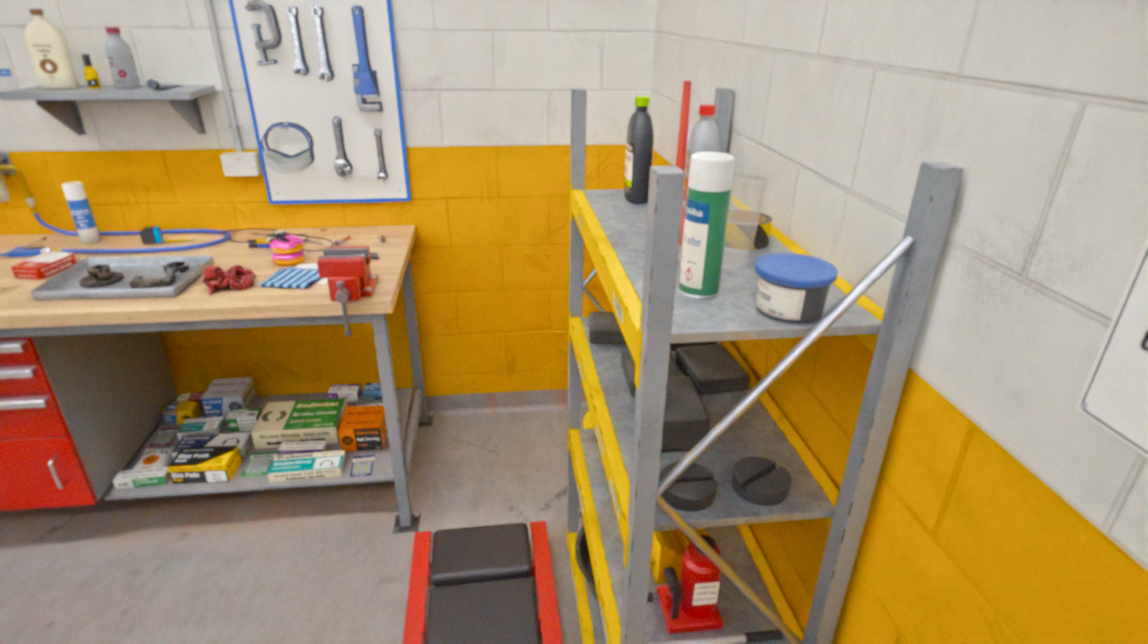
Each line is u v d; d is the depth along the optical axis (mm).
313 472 2240
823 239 1205
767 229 1248
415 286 2675
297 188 2428
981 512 833
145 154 2330
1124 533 641
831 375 1197
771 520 1113
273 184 2412
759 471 1167
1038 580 747
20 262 2138
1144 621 624
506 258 2669
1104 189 646
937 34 876
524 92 2391
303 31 2202
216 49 2189
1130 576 636
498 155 2480
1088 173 663
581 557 1972
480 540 2082
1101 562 667
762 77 1443
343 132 2360
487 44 2304
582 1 2280
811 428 1284
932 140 895
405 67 2306
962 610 876
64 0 2098
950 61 854
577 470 1802
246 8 2118
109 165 2332
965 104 830
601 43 2348
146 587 2065
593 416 1424
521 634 1799
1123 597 645
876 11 1011
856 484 1045
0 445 1982
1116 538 649
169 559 2170
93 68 2096
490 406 2977
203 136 2327
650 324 868
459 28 2271
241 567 2142
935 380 910
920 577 963
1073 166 679
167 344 2659
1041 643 747
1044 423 730
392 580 2101
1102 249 651
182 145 2332
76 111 2241
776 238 1316
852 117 1091
